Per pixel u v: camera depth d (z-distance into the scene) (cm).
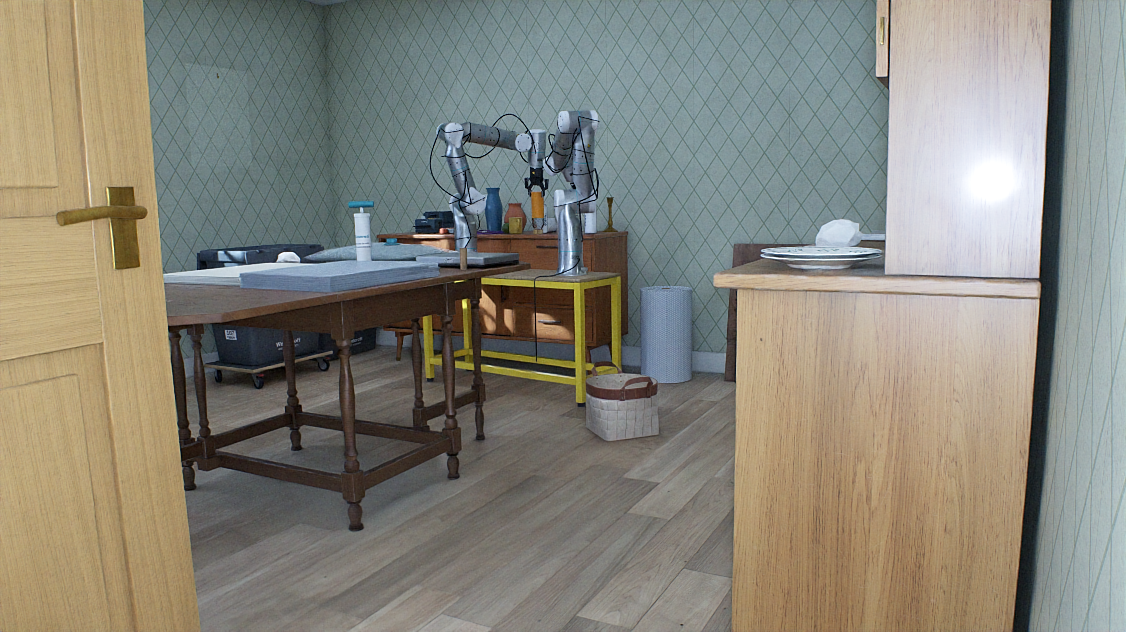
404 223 551.9
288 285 240.8
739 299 130.1
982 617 118.9
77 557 103.1
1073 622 71.3
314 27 553.2
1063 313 99.8
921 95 114.9
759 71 426.7
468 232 441.2
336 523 254.8
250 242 515.6
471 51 508.0
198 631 121.3
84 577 104.1
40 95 96.1
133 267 108.7
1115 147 64.2
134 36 107.1
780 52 420.1
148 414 112.2
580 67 474.7
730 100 436.2
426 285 264.8
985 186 112.7
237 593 208.5
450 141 422.6
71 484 102.2
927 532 121.2
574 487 283.7
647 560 224.6
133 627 111.9
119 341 107.5
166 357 114.6
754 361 130.3
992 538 116.8
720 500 267.9
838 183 416.0
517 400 408.9
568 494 277.0
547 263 450.2
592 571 218.7
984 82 110.8
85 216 96.3
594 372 361.3
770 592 134.5
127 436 109.2
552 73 483.8
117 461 107.9
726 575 214.2
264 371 492.6
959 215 114.9
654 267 470.8
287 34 532.2
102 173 104.0
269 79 521.3
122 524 109.4
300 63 544.1
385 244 330.1
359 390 437.7
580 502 269.4
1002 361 113.1
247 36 503.2
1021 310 111.0
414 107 534.6
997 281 110.8
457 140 422.3
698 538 238.3
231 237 502.1
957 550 119.4
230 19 490.8
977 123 112.0
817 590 130.6
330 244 579.6
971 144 112.8
